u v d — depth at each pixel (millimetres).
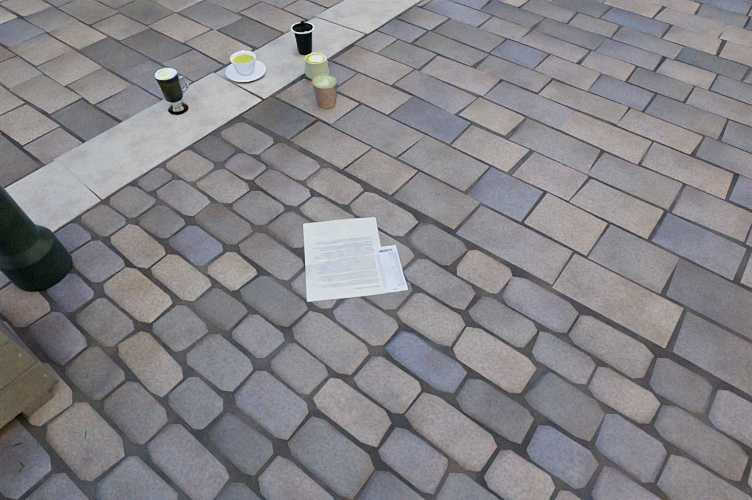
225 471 1042
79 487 1020
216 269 1369
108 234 1448
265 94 1893
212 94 1890
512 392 1162
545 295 1326
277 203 1532
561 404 1140
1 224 1156
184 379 1171
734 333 1270
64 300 1298
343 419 1112
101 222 1471
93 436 1077
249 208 1515
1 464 1039
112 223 1469
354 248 1419
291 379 1168
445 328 1259
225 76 1968
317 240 1438
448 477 1041
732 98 1932
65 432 1082
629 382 1176
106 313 1275
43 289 1315
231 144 1713
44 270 1280
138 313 1276
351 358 1203
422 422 1108
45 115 1805
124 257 1398
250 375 1180
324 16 2291
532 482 1033
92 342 1229
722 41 2211
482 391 1157
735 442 1095
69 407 1125
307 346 1226
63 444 1065
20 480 1021
